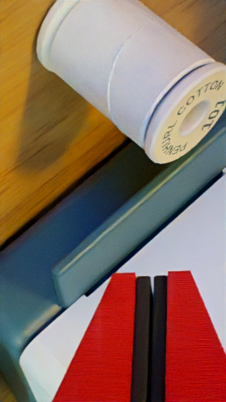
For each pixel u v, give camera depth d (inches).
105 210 10.18
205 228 10.01
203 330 4.51
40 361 9.44
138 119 7.53
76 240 10.03
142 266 9.84
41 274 9.86
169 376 4.32
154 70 7.43
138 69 7.48
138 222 9.50
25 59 8.17
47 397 9.82
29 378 9.95
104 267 9.66
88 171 10.69
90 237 9.07
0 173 9.20
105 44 7.62
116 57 7.55
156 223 9.93
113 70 7.58
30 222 10.46
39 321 9.65
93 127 10.03
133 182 10.33
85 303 9.68
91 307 9.65
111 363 4.42
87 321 9.58
